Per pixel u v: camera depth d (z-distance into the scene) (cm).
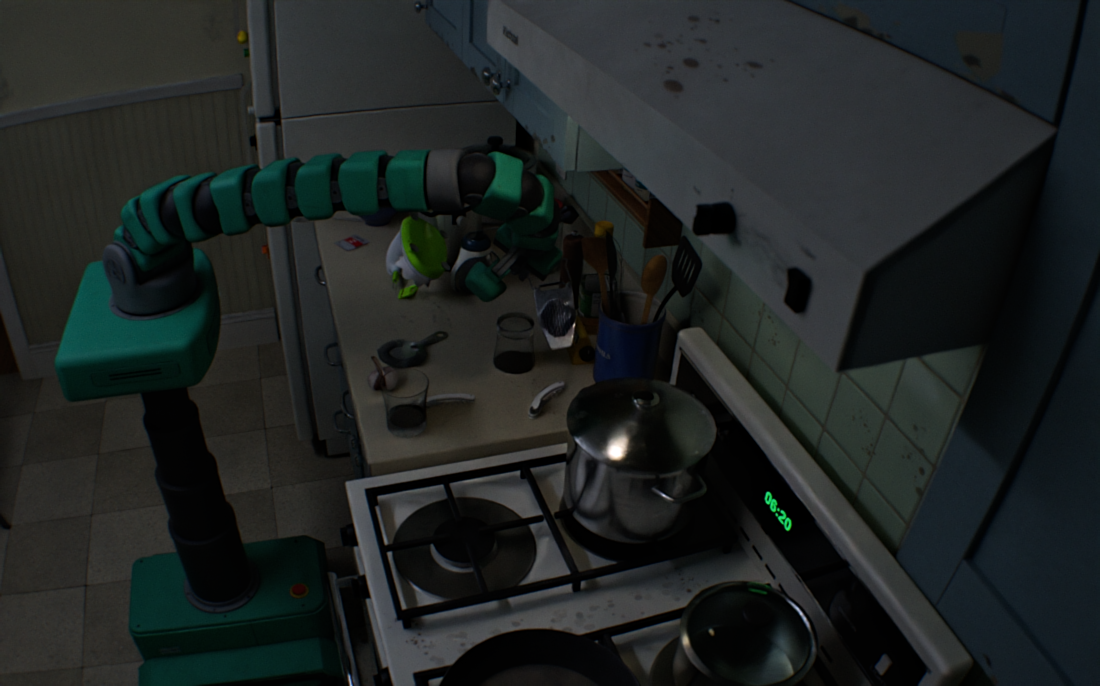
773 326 130.6
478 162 118.8
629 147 67.6
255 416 283.9
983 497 50.8
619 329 148.7
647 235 153.5
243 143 274.3
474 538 125.9
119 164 261.2
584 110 75.6
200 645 185.4
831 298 45.3
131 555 226.0
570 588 121.9
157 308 139.6
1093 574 42.5
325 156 123.0
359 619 217.0
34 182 251.6
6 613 199.9
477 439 144.3
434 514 132.4
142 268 135.1
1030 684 46.9
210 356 143.3
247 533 238.8
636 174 67.2
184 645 183.8
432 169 117.8
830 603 108.0
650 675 109.4
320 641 194.8
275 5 183.5
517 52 91.9
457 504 134.7
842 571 104.5
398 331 170.4
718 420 132.6
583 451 119.6
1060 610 45.3
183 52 248.3
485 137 223.1
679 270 143.9
